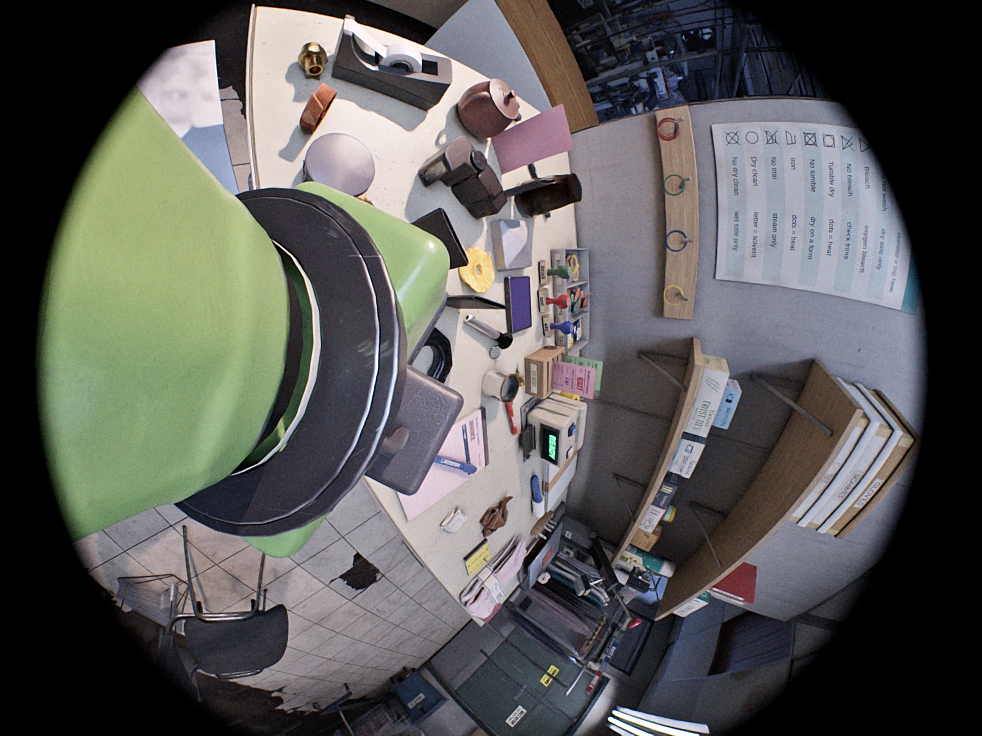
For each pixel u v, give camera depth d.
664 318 0.558
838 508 0.167
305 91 0.140
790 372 0.344
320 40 0.117
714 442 0.544
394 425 0.056
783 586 0.362
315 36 0.110
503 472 0.582
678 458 0.521
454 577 0.531
